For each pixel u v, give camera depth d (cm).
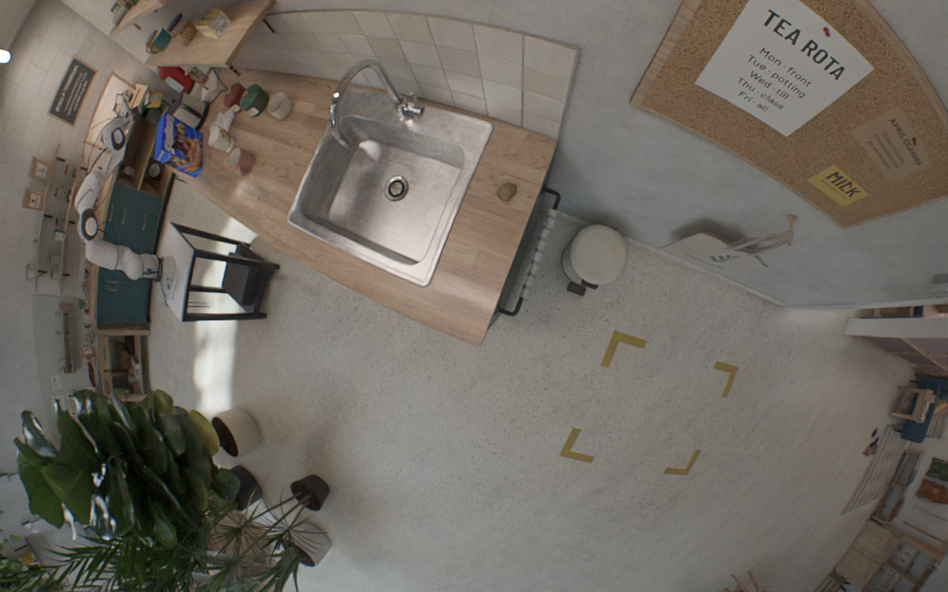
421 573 147.4
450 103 96.4
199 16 54.3
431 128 97.0
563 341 177.4
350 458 163.9
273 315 176.2
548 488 164.0
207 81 101.0
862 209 49.2
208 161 96.5
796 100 38.5
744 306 180.1
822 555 124.1
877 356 171.0
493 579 148.6
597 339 177.7
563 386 173.9
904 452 140.6
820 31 23.5
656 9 39.7
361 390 171.5
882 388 164.8
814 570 118.0
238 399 165.3
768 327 178.0
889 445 148.4
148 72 119.9
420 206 111.2
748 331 177.8
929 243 36.2
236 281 154.1
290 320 176.2
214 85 100.2
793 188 62.1
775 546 141.7
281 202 93.9
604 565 151.2
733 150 62.6
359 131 108.1
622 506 161.1
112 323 123.0
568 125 88.3
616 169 103.5
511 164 95.7
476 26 57.6
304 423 166.2
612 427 170.2
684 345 177.0
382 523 155.8
